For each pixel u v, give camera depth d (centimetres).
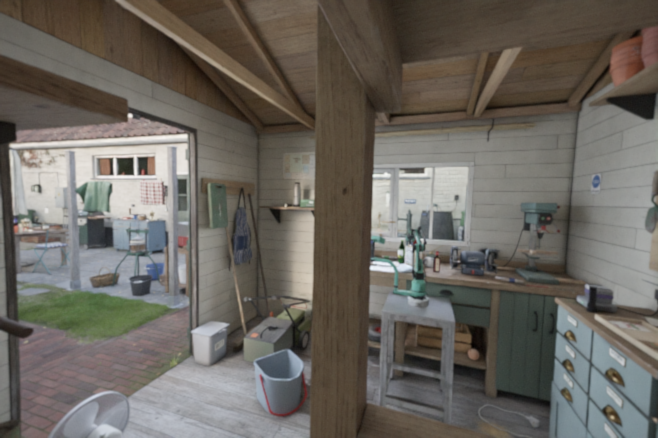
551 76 215.8
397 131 273.3
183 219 730.2
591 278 207.2
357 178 22.9
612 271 185.0
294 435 176.2
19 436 137.6
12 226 142.2
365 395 27.4
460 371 246.6
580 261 222.1
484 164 260.4
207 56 157.6
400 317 185.3
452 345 175.6
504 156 254.9
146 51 202.9
